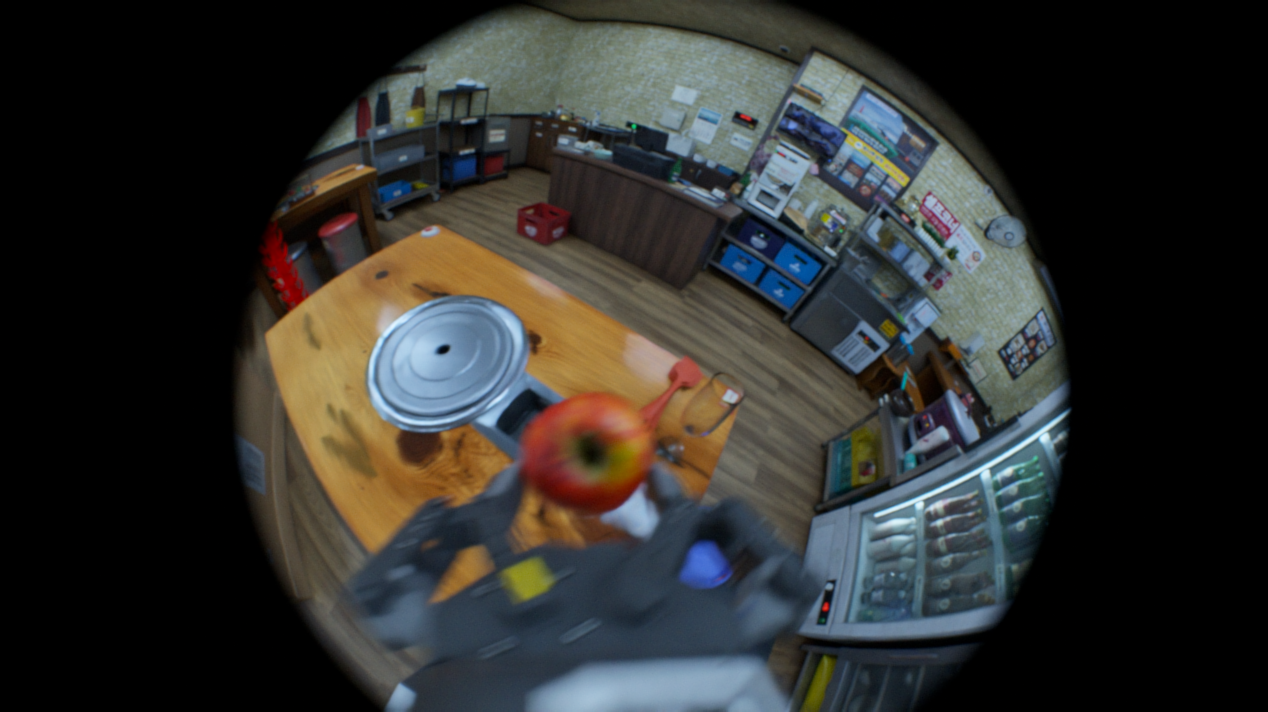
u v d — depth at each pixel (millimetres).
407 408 394
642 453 127
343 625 402
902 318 1818
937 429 875
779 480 1454
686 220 1747
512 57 1495
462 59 1107
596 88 2325
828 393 2107
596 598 59
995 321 1519
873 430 2082
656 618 53
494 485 115
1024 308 1167
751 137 2257
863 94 1033
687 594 62
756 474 1430
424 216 1856
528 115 2463
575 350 596
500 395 475
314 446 276
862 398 2302
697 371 640
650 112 2433
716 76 1819
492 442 429
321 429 298
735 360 1905
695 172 2585
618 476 121
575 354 590
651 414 543
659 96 2230
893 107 962
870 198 1701
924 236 1421
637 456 125
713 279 2504
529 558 63
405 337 465
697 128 2411
